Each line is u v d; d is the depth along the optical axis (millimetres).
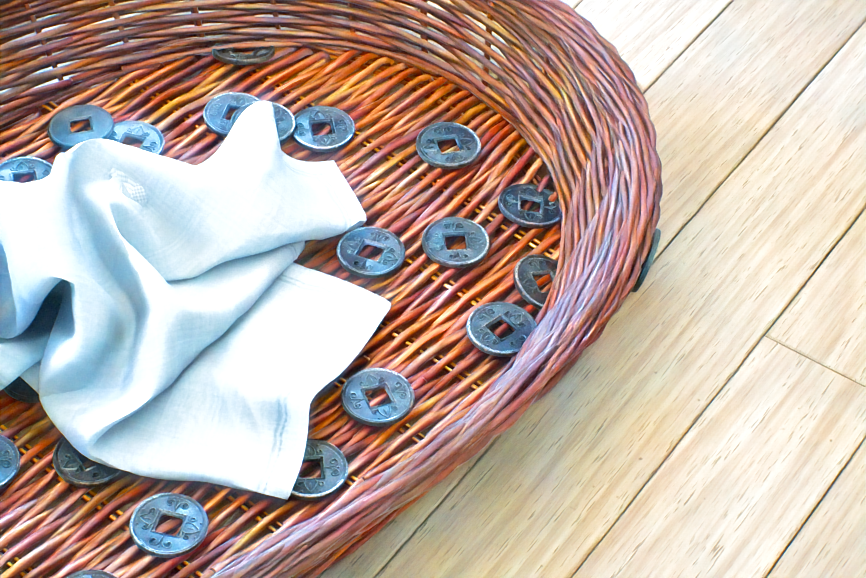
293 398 767
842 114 944
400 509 770
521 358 788
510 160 898
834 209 900
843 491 792
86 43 909
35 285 758
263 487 756
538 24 891
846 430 813
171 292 774
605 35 973
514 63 907
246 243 820
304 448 766
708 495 786
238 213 818
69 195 790
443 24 925
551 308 830
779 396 823
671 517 778
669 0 994
